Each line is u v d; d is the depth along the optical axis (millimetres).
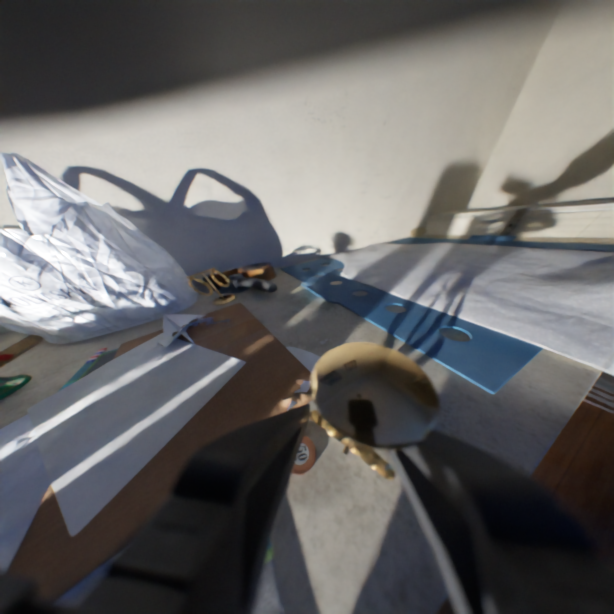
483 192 835
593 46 496
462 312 222
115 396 172
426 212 792
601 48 490
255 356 200
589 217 436
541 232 511
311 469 107
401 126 506
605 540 381
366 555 78
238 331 252
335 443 118
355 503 93
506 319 198
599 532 390
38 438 145
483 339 180
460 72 489
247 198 441
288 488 101
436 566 74
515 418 118
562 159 623
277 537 86
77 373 217
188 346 232
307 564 78
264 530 51
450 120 565
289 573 77
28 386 209
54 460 126
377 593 70
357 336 215
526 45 528
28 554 88
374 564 76
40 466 126
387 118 476
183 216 405
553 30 529
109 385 186
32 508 106
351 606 69
